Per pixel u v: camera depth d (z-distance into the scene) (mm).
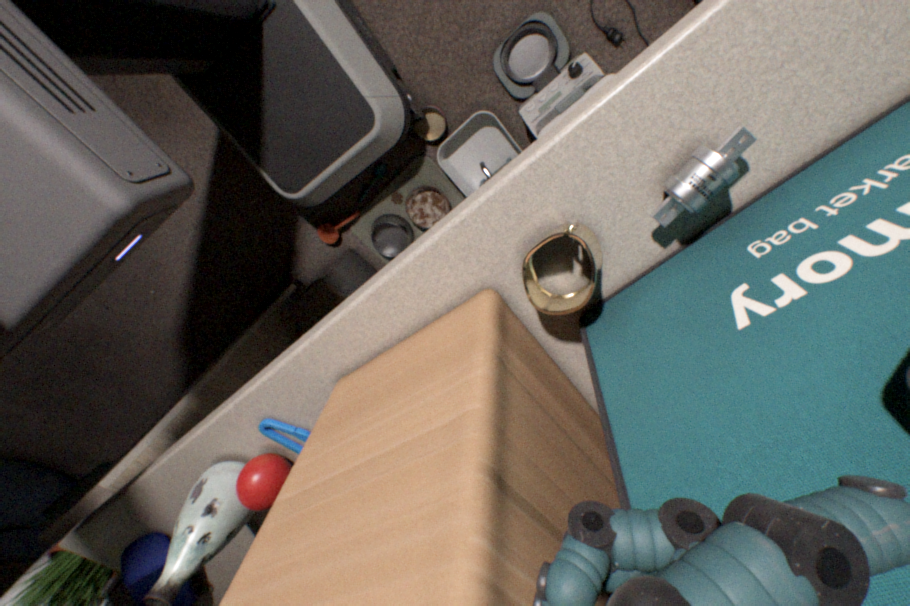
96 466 2198
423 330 329
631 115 239
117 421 1963
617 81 238
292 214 1284
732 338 199
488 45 991
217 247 1376
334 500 225
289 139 917
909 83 219
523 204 274
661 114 237
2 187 272
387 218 1231
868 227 186
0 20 262
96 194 269
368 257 1344
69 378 1819
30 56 267
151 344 1657
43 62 272
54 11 484
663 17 931
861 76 219
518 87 1014
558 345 336
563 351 338
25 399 1928
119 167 281
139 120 1168
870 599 112
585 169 258
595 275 254
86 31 540
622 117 240
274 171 961
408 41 1002
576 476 255
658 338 237
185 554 386
